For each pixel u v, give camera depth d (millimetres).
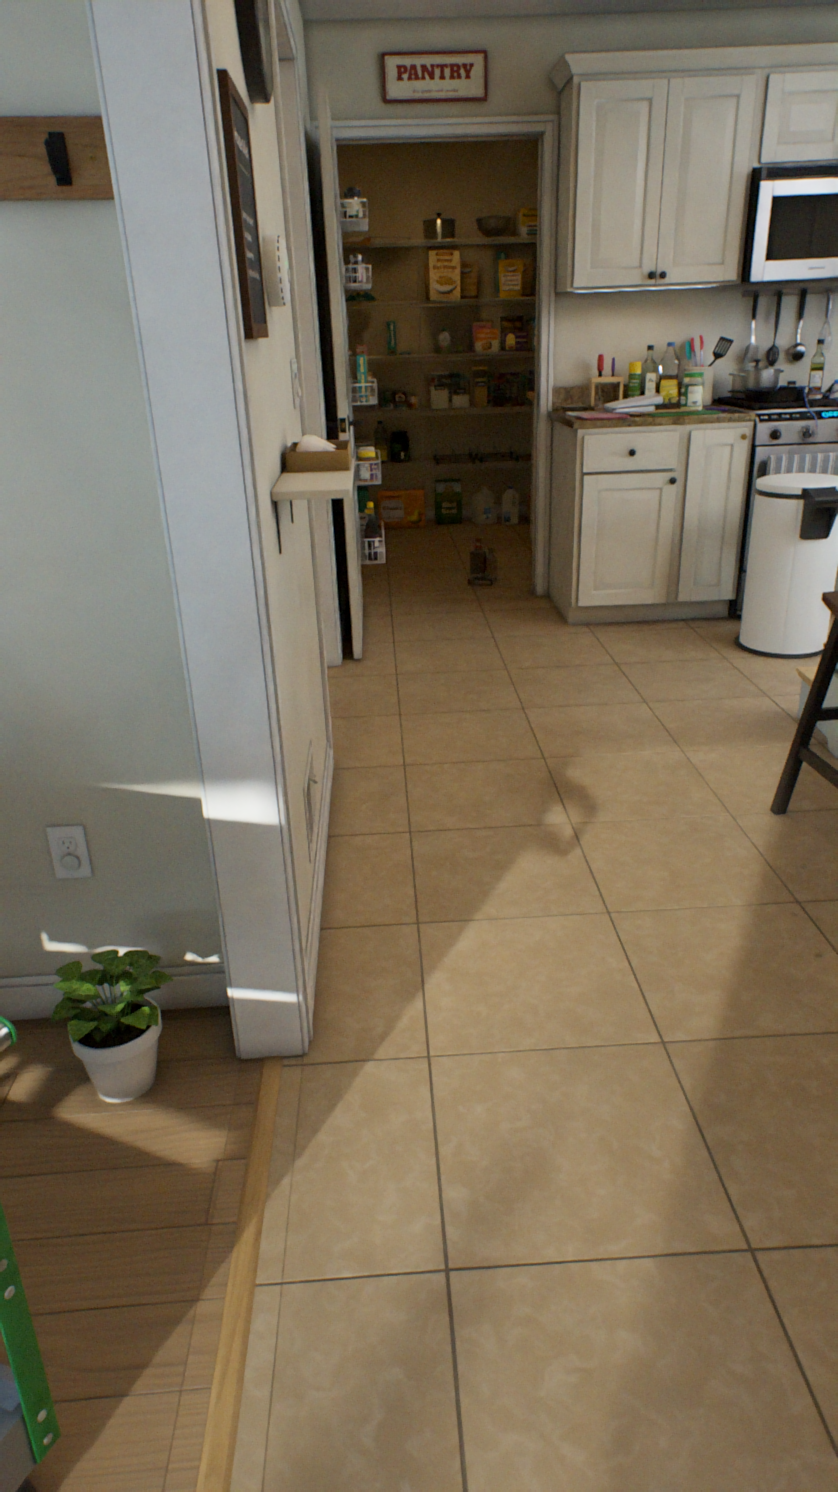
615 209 4083
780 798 2705
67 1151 1678
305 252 3459
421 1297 1405
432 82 4136
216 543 1476
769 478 3879
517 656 4125
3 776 1802
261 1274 1447
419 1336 1352
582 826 2699
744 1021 1929
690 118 3975
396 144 6225
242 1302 1403
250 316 1492
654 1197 1551
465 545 6302
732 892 2364
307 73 4114
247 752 1616
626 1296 1397
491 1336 1349
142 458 1593
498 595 5086
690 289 4523
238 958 1778
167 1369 1324
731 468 4206
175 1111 1753
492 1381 1293
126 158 1276
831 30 4168
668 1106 1727
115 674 1736
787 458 4117
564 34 4114
